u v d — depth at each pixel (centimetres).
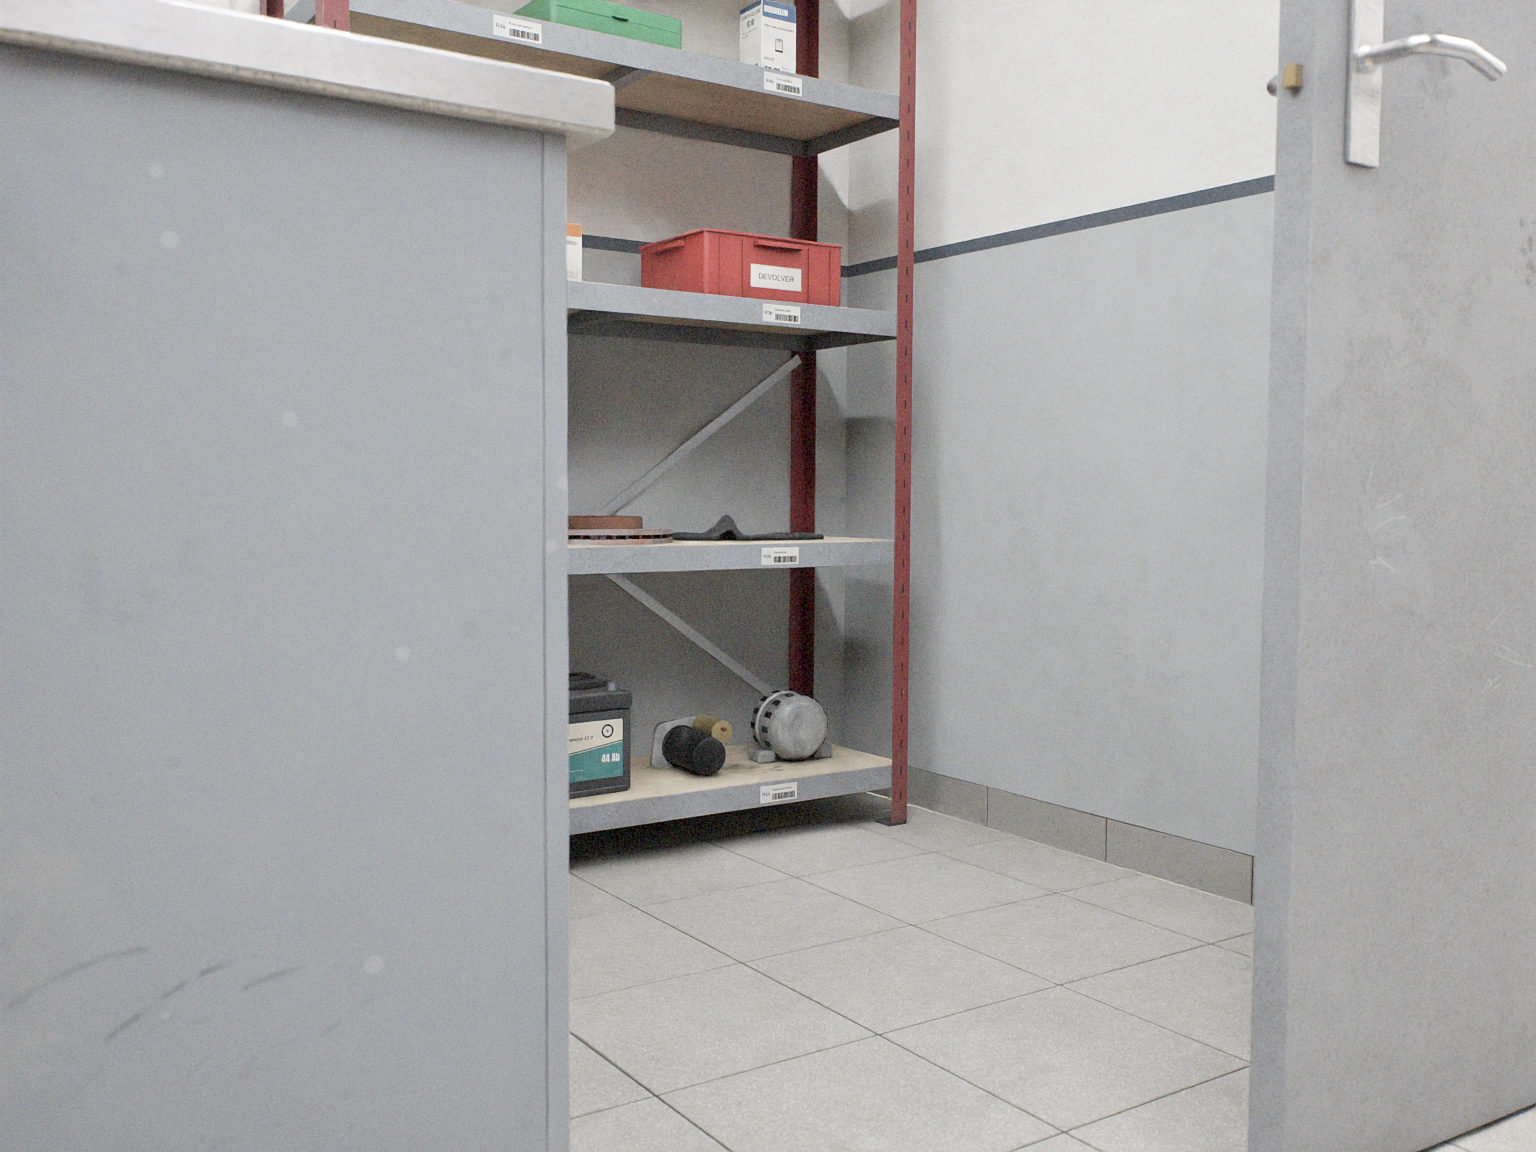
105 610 88.5
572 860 242.5
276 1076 96.3
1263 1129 125.5
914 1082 152.0
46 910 87.6
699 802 243.3
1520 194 134.8
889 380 287.7
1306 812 122.7
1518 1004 142.9
